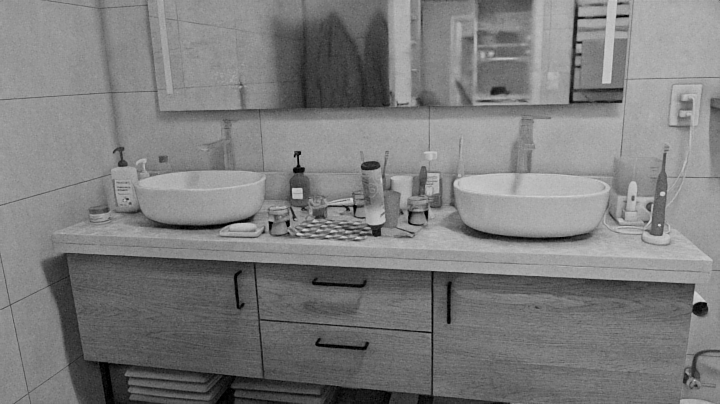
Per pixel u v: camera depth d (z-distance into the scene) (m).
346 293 1.500
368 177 1.422
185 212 1.593
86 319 1.725
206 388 1.806
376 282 1.472
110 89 2.038
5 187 1.599
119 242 1.596
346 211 1.757
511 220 1.391
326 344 1.515
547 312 1.388
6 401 1.618
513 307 1.405
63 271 1.831
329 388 1.789
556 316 1.386
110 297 1.682
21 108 1.647
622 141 1.691
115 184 1.846
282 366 1.604
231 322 1.606
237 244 1.511
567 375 1.417
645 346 1.354
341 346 1.504
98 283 1.679
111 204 2.060
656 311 1.327
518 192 1.659
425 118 1.807
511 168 1.785
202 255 1.544
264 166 1.976
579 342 1.389
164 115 2.015
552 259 1.329
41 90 1.720
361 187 1.892
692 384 1.768
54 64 1.769
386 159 1.800
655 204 1.370
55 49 1.772
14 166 1.628
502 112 1.749
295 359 1.589
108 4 1.957
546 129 1.732
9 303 1.622
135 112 2.038
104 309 1.699
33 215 1.702
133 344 1.707
